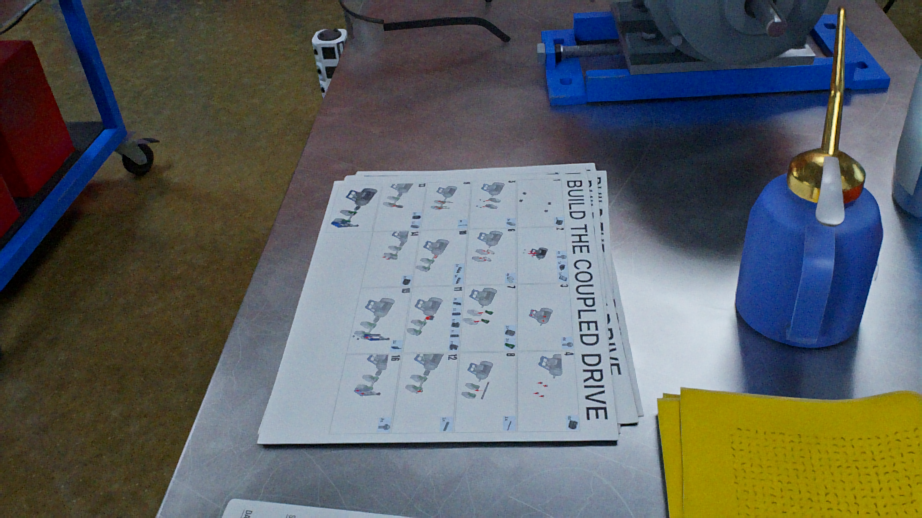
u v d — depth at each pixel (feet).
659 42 2.652
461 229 2.192
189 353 5.994
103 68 7.243
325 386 1.790
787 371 1.756
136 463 5.256
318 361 1.849
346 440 1.673
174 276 6.688
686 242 2.108
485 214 2.237
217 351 5.993
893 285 1.939
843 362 1.765
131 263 6.854
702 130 2.517
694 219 2.180
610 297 1.958
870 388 1.706
